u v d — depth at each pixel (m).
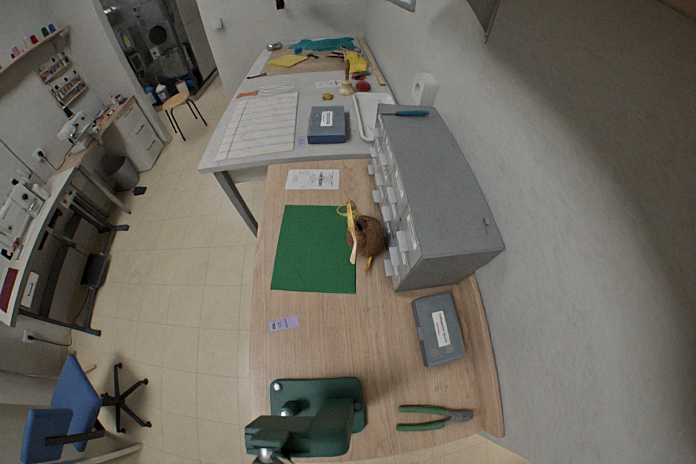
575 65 0.161
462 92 0.439
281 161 0.712
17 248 0.564
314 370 0.410
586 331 0.185
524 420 0.257
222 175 0.765
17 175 0.589
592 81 0.146
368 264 0.515
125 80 1.306
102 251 1.414
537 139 0.262
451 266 0.368
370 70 1.084
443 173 0.400
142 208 1.660
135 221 1.587
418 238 0.330
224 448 0.855
